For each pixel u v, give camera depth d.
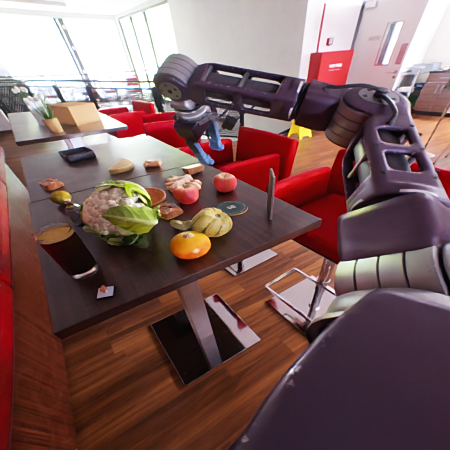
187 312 1.235
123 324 1.535
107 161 1.209
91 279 0.562
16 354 1.008
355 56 4.477
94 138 5.224
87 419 1.153
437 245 0.205
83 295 0.525
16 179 2.930
